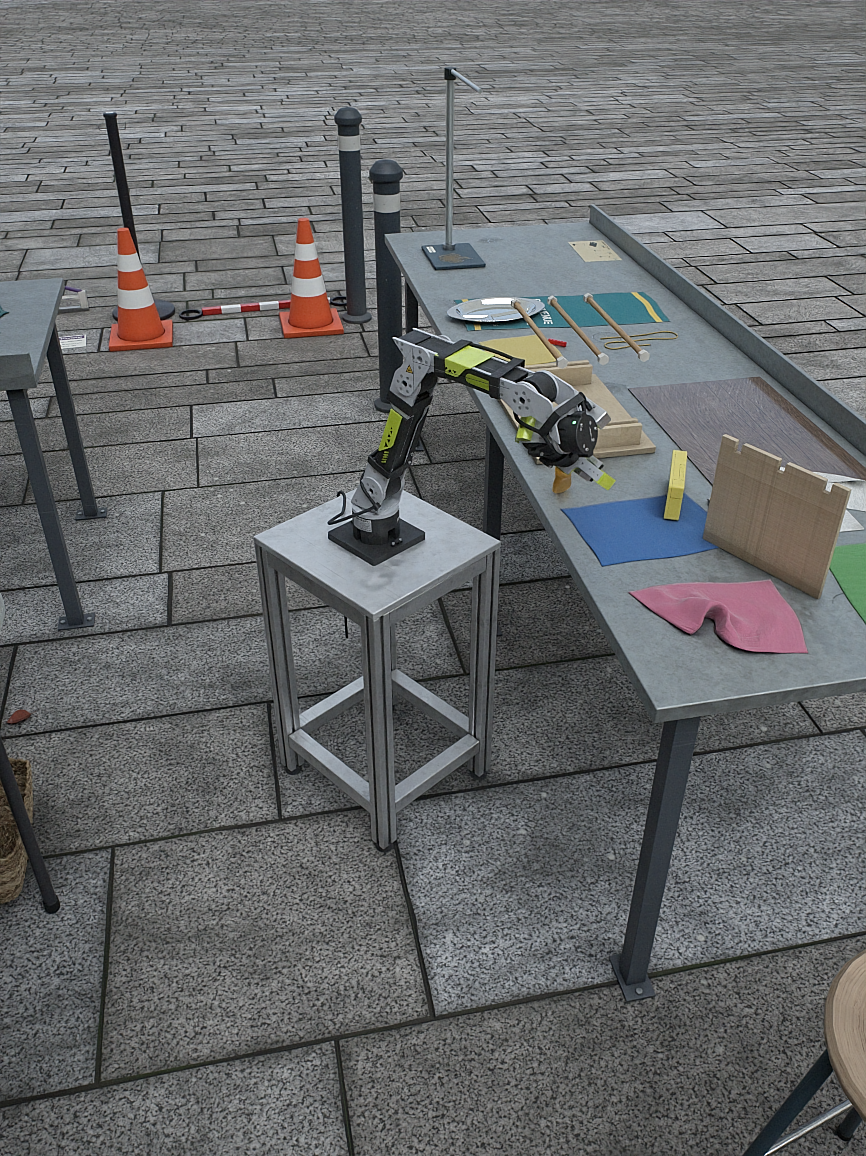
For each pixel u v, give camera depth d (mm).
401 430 1779
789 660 1536
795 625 1606
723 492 1738
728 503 1738
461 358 1638
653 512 1891
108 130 4409
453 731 2363
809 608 1646
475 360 1634
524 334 2628
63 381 3066
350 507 2115
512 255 3177
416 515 2089
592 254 3186
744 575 1723
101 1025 1874
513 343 2575
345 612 1883
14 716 2545
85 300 4905
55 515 2654
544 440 1577
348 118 4290
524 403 1573
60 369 3044
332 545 1994
